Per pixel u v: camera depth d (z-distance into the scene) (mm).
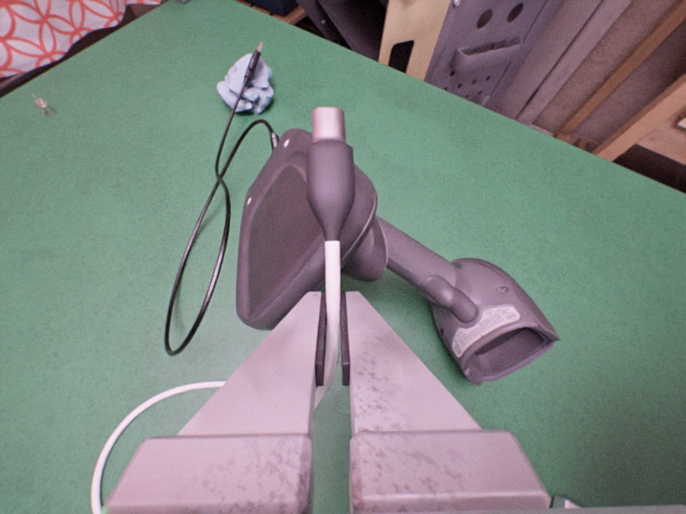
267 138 350
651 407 251
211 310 260
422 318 270
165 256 278
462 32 595
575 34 1077
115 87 368
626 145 768
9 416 217
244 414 54
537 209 332
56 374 231
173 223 294
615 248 317
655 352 271
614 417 245
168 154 330
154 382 233
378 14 1026
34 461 207
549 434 237
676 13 866
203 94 374
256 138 348
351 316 84
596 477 226
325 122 87
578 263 306
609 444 236
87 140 330
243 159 334
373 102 389
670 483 228
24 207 290
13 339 239
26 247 273
